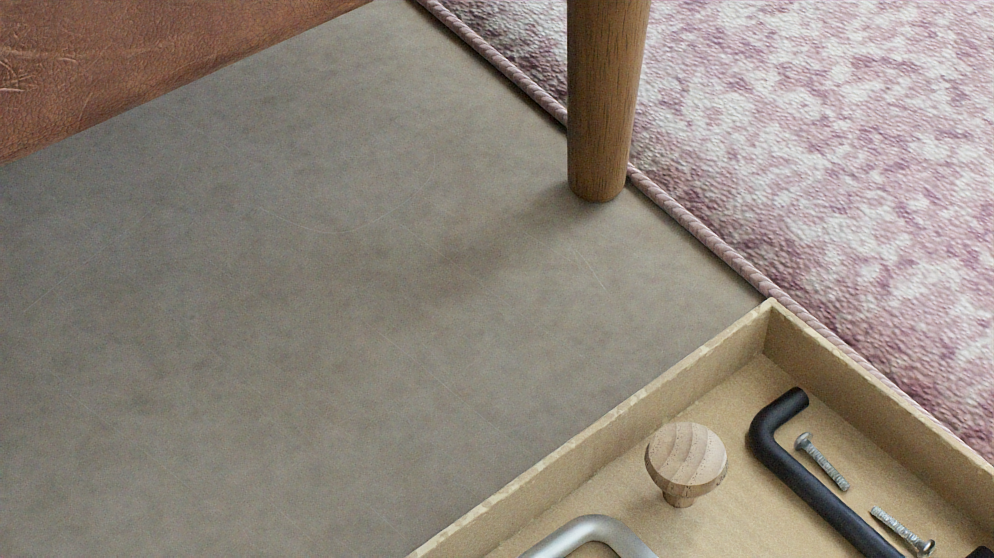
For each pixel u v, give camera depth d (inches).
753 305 25.57
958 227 26.47
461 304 25.55
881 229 26.43
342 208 27.10
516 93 29.28
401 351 24.84
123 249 26.39
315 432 23.71
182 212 27.01
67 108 15.76
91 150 28.11
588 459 22.47
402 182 27.57
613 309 25.49
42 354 24.76
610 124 25.50
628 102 25.32
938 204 26.86
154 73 16.22
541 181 27.60
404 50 30.15
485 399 24.17
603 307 25.52
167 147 28.18
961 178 27.32
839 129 28.20
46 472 23.17
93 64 15.63
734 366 24.20
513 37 30.05
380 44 30.28
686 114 28.47
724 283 25.91
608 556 22.02
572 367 24.63
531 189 27.46
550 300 25.62
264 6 16.63
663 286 25.85
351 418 23.90
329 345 24.92
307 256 26.29
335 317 25.34
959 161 27.62
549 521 22.42
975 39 30.05
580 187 26.83
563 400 24.16
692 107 28.61
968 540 22.23
